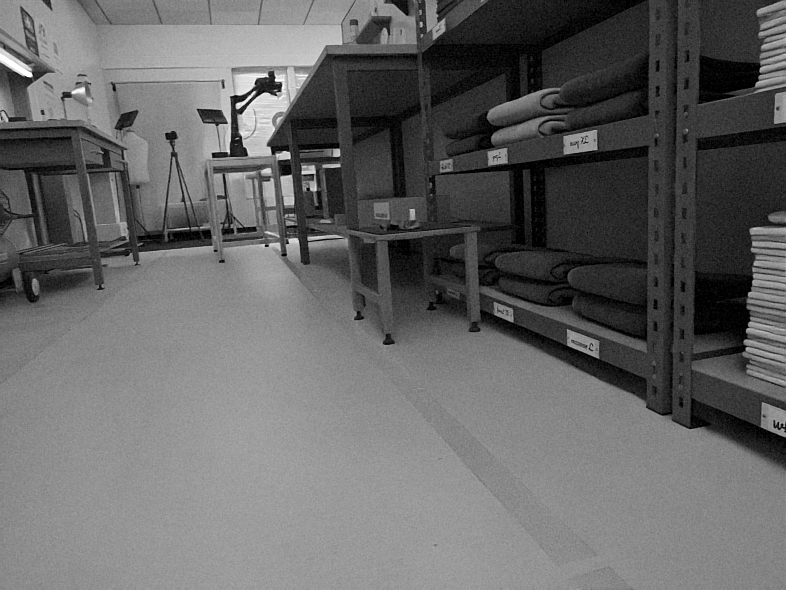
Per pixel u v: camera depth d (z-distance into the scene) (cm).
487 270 177.9
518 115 143.6
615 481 79.1
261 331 185.6
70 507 82.7
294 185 363.5
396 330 173.9
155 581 64.9
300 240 369.7
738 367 90.9
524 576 61.3
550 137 123.6
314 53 811.0
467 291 164.7
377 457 91.4
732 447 86.3
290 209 541.7
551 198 210.8
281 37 796.5
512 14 168.9
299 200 354.0
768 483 75.8
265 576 64.4
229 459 94.5
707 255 144.0
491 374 127.3
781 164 122.0
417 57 204.8
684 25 84.9
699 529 67.2
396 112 348.7
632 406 104.2
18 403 130.9
